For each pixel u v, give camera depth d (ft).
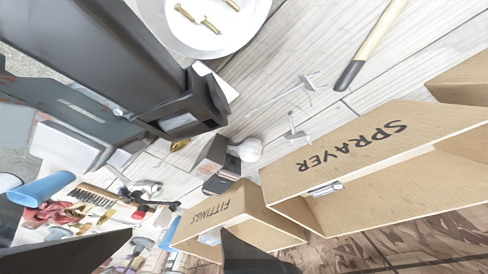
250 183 1.152
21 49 0.220
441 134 0.493
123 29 0.223
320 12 0.598
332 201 1.047
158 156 1.130
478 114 0.467
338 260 0.868
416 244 0.719
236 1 0.572
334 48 0.660
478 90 0.561
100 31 0.211
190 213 1.385
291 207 0.936
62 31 0.206
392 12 0.545
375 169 1.000
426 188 0.774
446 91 0.656
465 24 0.581
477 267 0.578
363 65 0.643
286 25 0.630
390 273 0.708
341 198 1.022
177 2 0.565
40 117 0.578
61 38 0.213
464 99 0.635
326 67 0.703
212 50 0.668
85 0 0.186
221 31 0.629
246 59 0.714
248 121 0.898
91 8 0.192
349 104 0.789
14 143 0.639
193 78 0.382
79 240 0.297
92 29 0.208
